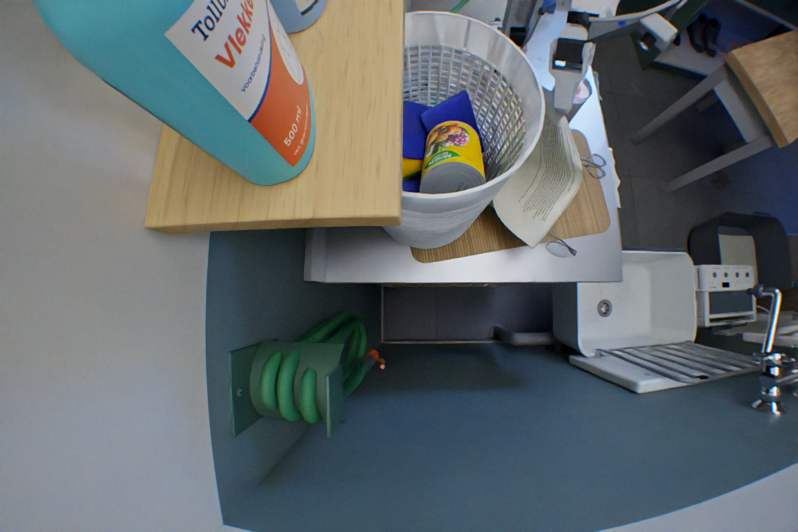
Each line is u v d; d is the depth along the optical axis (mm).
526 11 365
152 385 154
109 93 115
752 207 1411
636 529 185
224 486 211
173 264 180
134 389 140
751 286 832
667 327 888
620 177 1434
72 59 88
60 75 85
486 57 269
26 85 70
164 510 142
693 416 372
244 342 272
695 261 1328
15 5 54
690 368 533
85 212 111
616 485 252
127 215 139
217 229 166
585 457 318
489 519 229
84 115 103
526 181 469
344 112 155
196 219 151
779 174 1432
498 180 219
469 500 260
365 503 255
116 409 125
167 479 152
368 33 160
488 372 779
